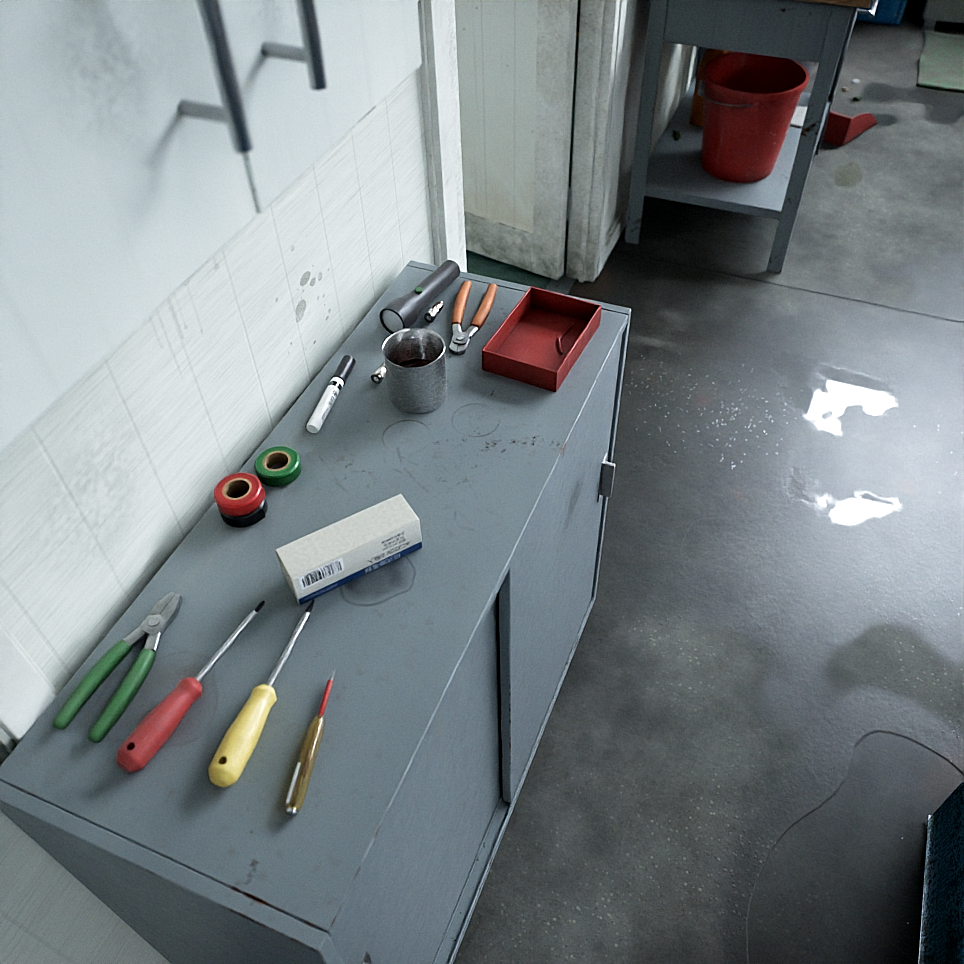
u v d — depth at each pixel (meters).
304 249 1.117
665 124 3.170
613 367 1.291
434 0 1.217
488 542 0.984
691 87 3.124
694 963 1.407
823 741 1.657
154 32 0.490
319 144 0.677
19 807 0.790
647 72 2.417
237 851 0.759
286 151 0.639
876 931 1.433
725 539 1.990
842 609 1.856
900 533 1.990
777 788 1.597
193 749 0.824
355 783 0.798
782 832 1.544
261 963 0.879
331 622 0.916
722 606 1.867
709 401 2.302
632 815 1.570
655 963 1.408
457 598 0.934
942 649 1.785
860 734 1.664
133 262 0.524
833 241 2.797
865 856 1.513
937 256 2.728
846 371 2.371
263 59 0.586
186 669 0.882
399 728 0.834
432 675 0.872
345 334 1.285
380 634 0.905
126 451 0.902
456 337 1.217
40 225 0.453
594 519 1.530
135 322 0.539
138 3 0.474
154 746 0.808
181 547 0.989
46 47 0.428
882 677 1.745
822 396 2.306
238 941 0.833
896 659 1.772
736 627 1.831
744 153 2.583
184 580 0.958
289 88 0.622
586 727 1.686
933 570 1.919
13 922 0.936
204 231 0.577
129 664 0.888
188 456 1.004
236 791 0.795
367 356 1.210
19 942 0.955
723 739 1.664
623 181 2.769
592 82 2.228
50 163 0.449
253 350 1.070
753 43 2.267
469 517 1.010
